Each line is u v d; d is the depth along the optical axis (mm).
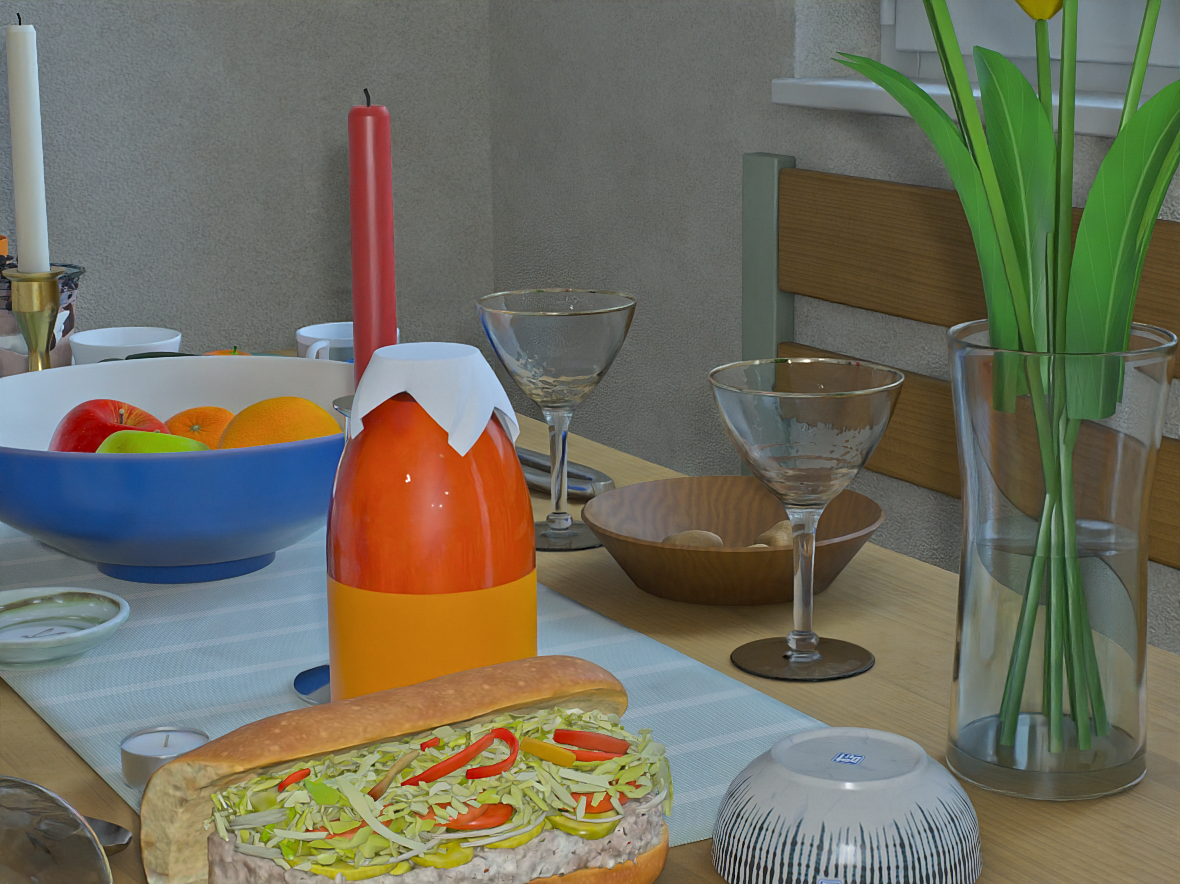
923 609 1221
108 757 1003
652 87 2428
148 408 1435
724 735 1025
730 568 1199
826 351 2172
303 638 1177
